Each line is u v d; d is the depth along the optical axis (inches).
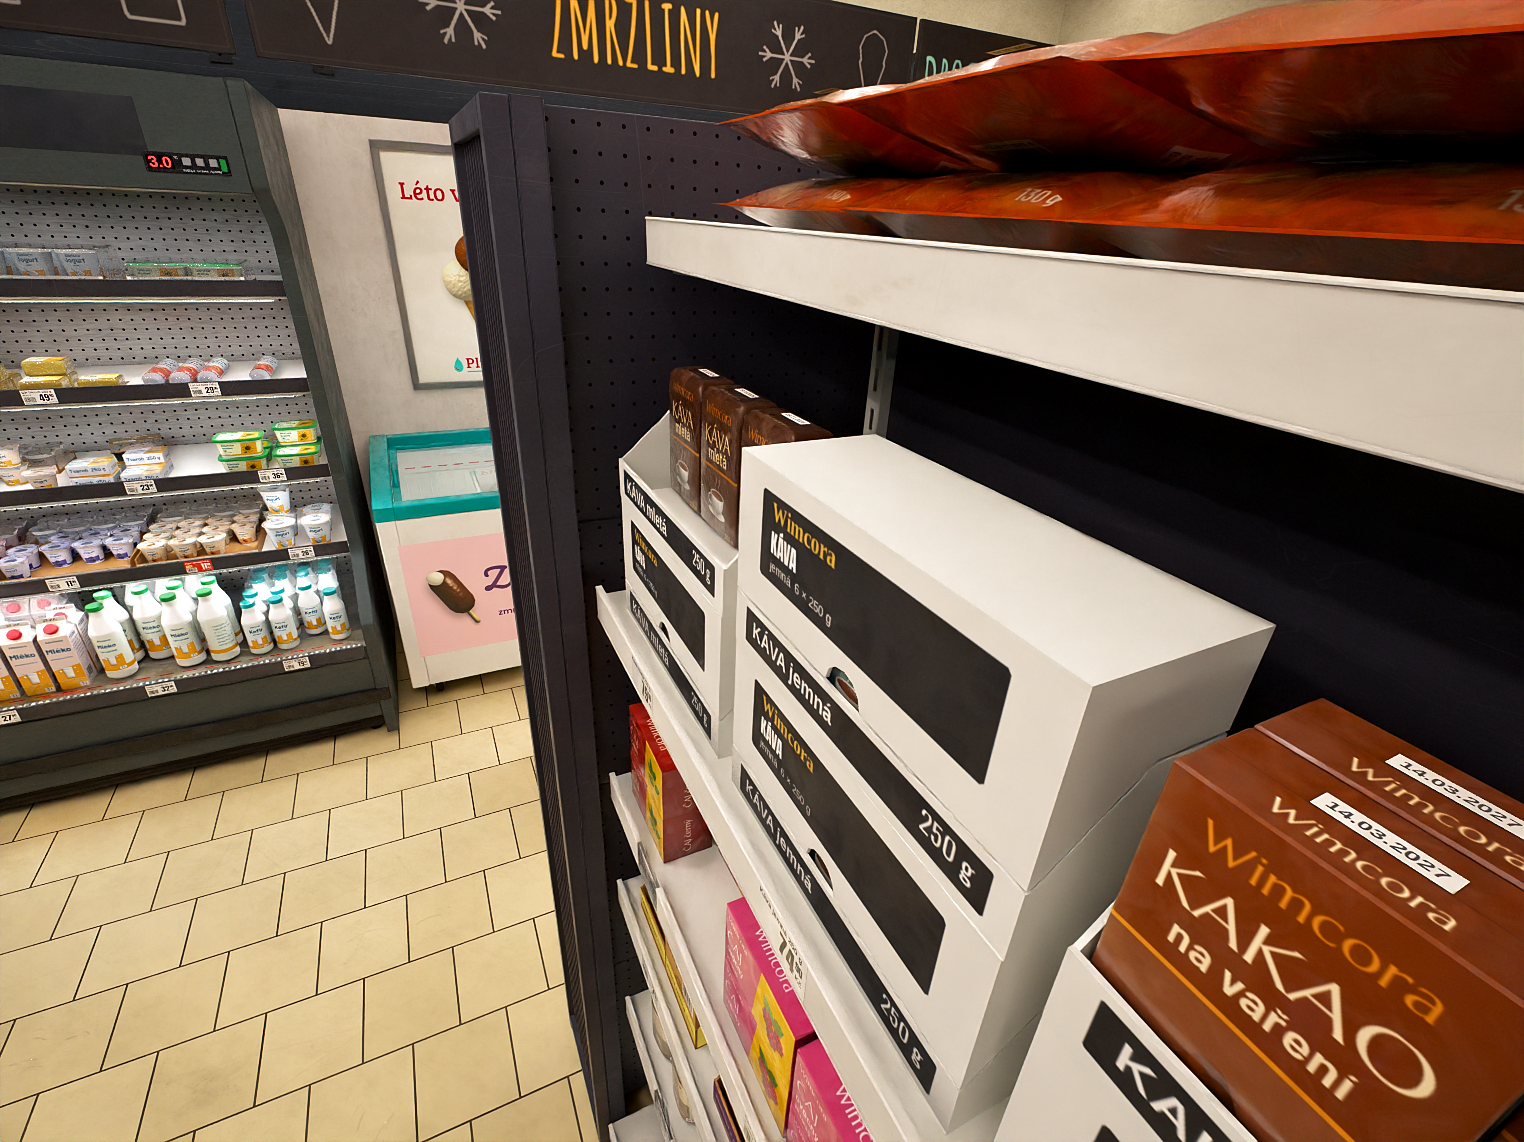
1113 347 10.28
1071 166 15.85
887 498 15.13
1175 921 8.87
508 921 75.87
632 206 28.57
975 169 20.87
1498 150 9.20
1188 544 22.41
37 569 86.03
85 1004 66.21
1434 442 7.20
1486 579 16.13
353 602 106.13
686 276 30.73
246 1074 61.62
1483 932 6.55
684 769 24.50
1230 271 8.64
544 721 44.04
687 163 28.78
